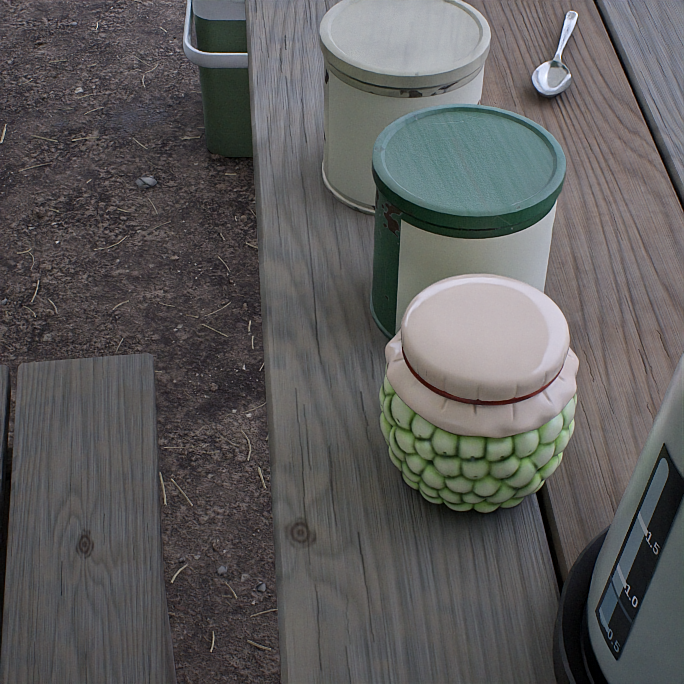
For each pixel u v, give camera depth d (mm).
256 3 1113
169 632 1372
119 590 1052
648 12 1109
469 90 862
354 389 788
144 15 2561
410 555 701
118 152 2238
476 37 865
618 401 783
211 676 1511
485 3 1117
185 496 1699
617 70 1044
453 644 661
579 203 920
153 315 1946
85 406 1196
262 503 1692
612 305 844
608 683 610
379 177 754
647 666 577
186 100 2354
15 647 1013
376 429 765
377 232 790
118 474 1138
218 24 2056
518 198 742
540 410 666
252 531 1660
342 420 770
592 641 622
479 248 747
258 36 1075
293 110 999
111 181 2178
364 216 908
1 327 1923
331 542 706
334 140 894
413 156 770
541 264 785
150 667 1001
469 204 738
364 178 892
